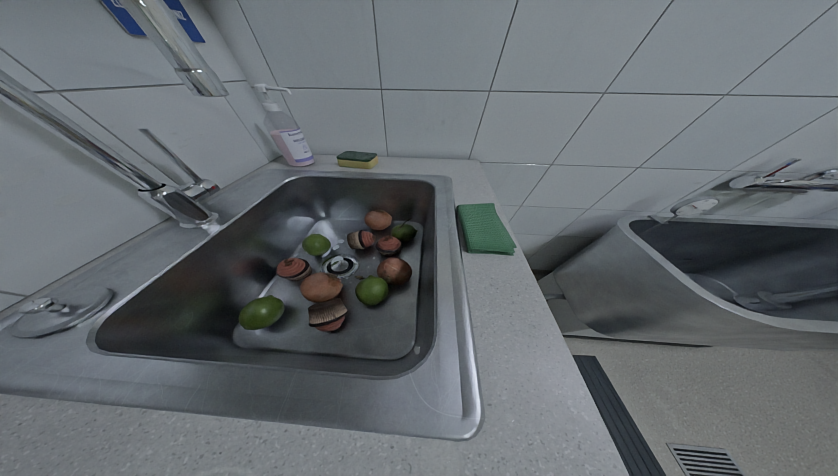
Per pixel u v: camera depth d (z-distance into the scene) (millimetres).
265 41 389
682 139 488
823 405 761
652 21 331
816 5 306
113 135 267
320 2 340
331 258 465
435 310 210
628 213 720
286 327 342
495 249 266
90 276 238
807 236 658
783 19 319
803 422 723
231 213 343
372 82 434
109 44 255
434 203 387
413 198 503
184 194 285
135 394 152
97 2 243
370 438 137
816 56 352
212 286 302
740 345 643
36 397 152
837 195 592
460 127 502
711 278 896
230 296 330
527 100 441
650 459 650
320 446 134
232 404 148
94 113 249
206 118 374
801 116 430
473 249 268
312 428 141
